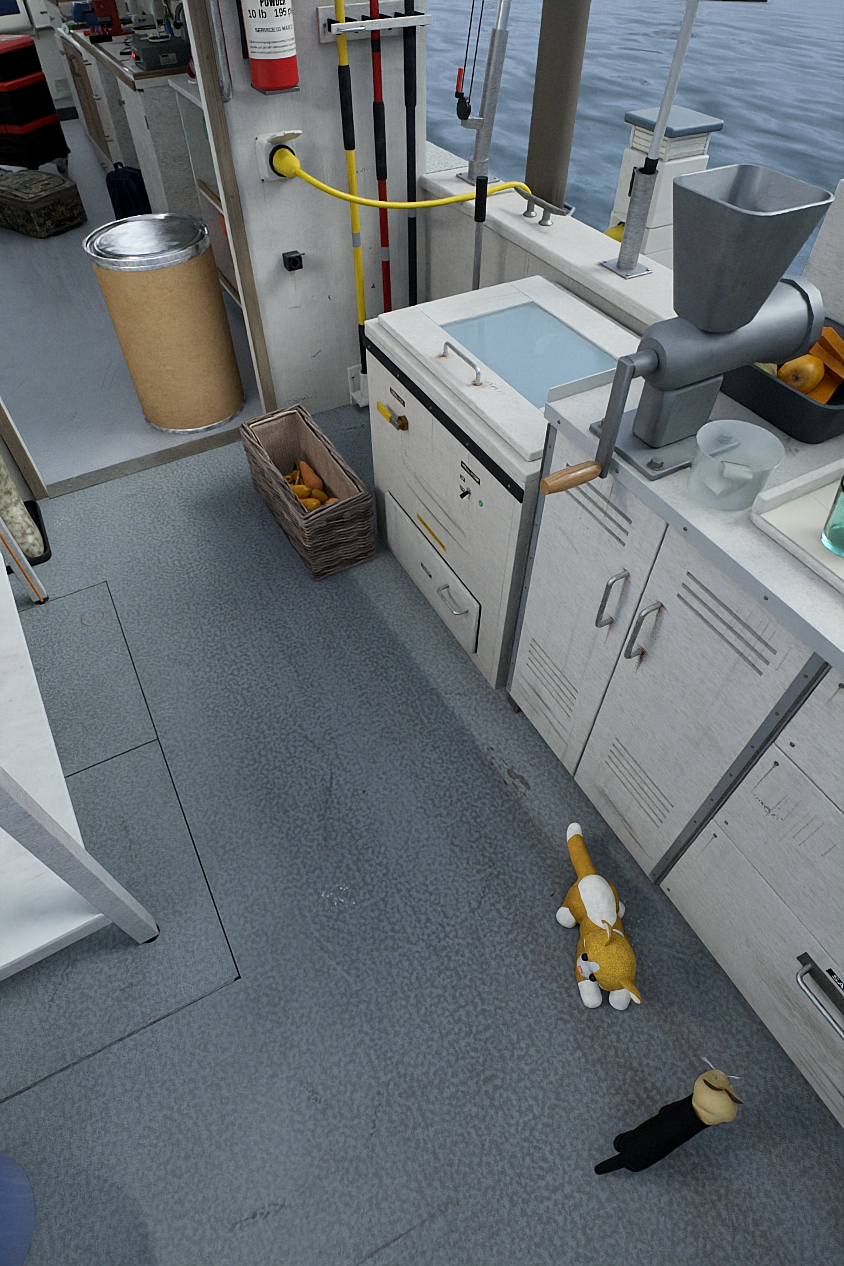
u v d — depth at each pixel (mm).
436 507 1714
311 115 1962
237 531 2247
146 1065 1273
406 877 1506
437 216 2281
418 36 1948
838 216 1096
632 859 1527
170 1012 1331
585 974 1264
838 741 842
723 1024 1309
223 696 1823
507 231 1933
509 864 1523
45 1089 1246
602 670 1291
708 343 882
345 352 2567
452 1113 1222
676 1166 1166
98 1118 1217
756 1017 1316
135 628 1980
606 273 1714
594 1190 1146
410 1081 1256
